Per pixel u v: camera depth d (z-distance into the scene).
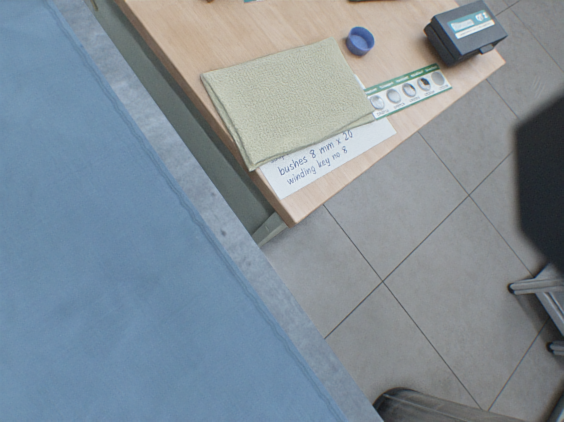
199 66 0.443
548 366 1.398
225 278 0.284
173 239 0.281
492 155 1.643
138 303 0.261
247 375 0.268
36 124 0.275
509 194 1.604
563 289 1.245
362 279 1.269
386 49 0.548
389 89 0.523
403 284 1.311
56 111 0.283
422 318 1.294
